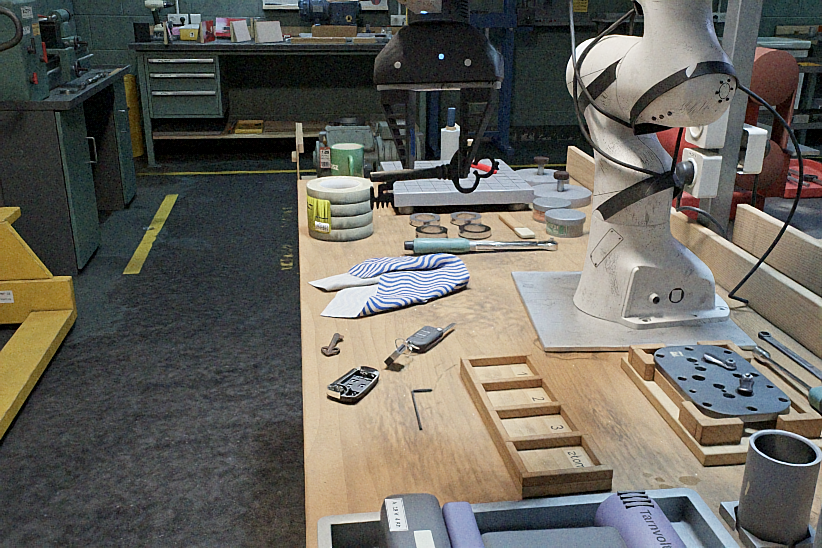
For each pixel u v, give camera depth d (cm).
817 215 172.7
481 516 72.2
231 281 371.4
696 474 82.9
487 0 647.4
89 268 385.6
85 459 235.9
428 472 82.6
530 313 119.0
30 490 221.9
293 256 404.8
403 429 90.3
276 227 450.4
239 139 657.4
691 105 100.9
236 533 205.4
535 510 72.8
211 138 593.9
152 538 203.5
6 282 310.6
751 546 71.6
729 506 76.0
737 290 127.6
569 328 114.1
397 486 80.3
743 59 131.4
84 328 321.4
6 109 347.1
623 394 98.4
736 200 166.6
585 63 113.0
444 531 62.6
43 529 206.6
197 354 300.5
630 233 113.2
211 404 266.0
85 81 411.5
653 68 103.2
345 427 90.6
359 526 70.7
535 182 189.9
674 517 75.2
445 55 67.6
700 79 99.7
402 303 122.0
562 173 179.0
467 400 96.5
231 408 263.7
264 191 523.7
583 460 82.7
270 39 573.7
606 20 641.6
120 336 314.6
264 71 641.9
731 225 165.3
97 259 397.6
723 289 131.6
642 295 115.1
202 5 618.8
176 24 620.9
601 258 116.5
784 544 71.5
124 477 227.6
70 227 368.6
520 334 114.4
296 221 461.6
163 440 245.5
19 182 358.6
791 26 688.0
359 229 153.0
